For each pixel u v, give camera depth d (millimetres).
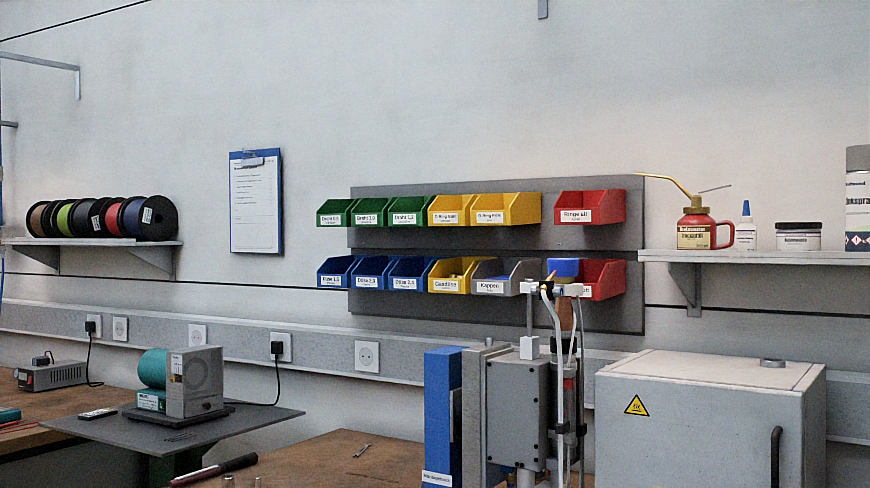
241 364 2441
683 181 1655
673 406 1259
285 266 2326
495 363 1381
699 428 1236
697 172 1639
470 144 1954
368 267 2001
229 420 2078
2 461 2116
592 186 1765
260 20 2370
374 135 2127
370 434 2111
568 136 1803
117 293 2805
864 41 1461
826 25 1497
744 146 1585
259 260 2388
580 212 1595
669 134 1671
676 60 1660
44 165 3065
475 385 1396
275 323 2304
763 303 1569
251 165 2361
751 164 1578
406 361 2011
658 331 1691
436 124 2011
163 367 2074
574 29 1791
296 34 2286
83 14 2898
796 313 1546
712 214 1623
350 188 2171
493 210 1712
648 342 1704
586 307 1763
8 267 3232
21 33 3146
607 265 1613
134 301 2749
